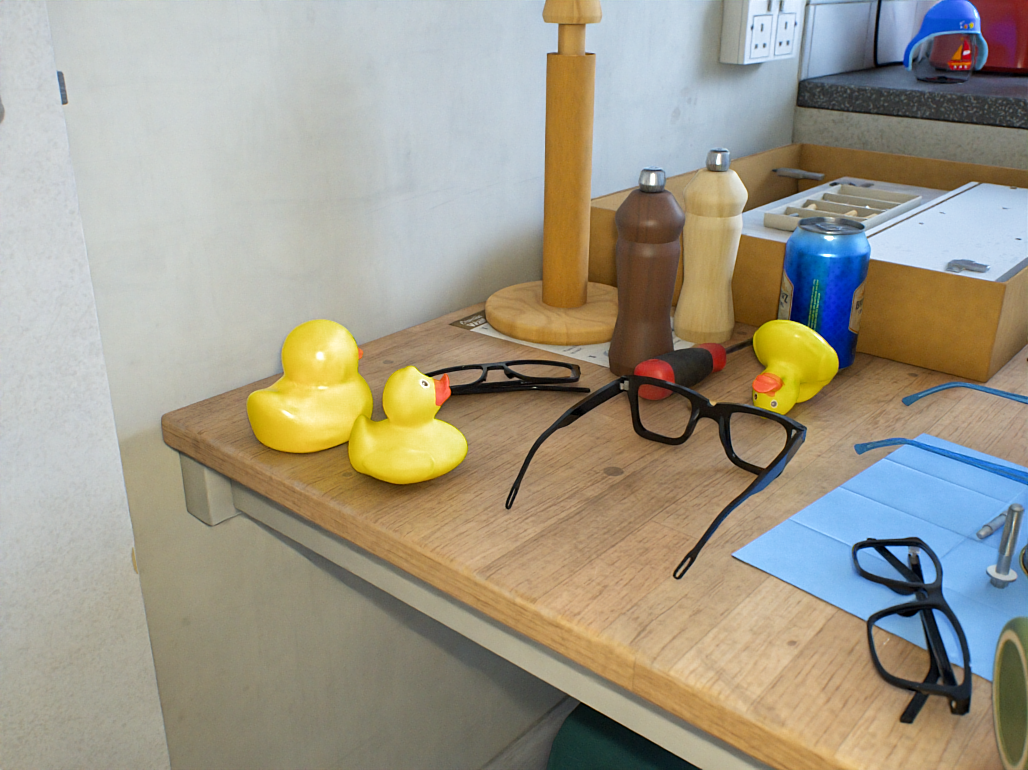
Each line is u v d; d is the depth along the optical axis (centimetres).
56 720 62.4
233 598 87.0
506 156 99.7
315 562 93.7
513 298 95.3
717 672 47.7
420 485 64.6
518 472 66.3
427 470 62.8
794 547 57.8
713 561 56.6
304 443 67.8
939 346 82.4
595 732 85.8
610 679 50.5
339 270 86.7
